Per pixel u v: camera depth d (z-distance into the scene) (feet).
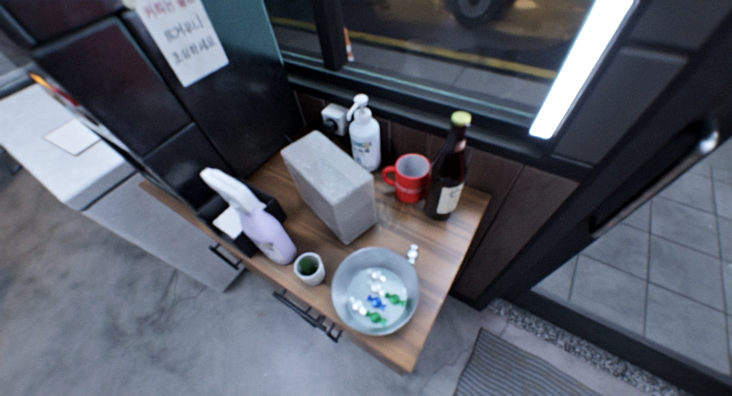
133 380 3.906
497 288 3.256
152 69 1.516
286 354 3.966
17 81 3.611
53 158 2.626
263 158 2.504
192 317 4.384
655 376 3.463
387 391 3.610
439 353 3.824
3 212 6.104
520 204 2.086
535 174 1.818
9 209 6.145
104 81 1.363
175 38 1.546
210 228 1.957
